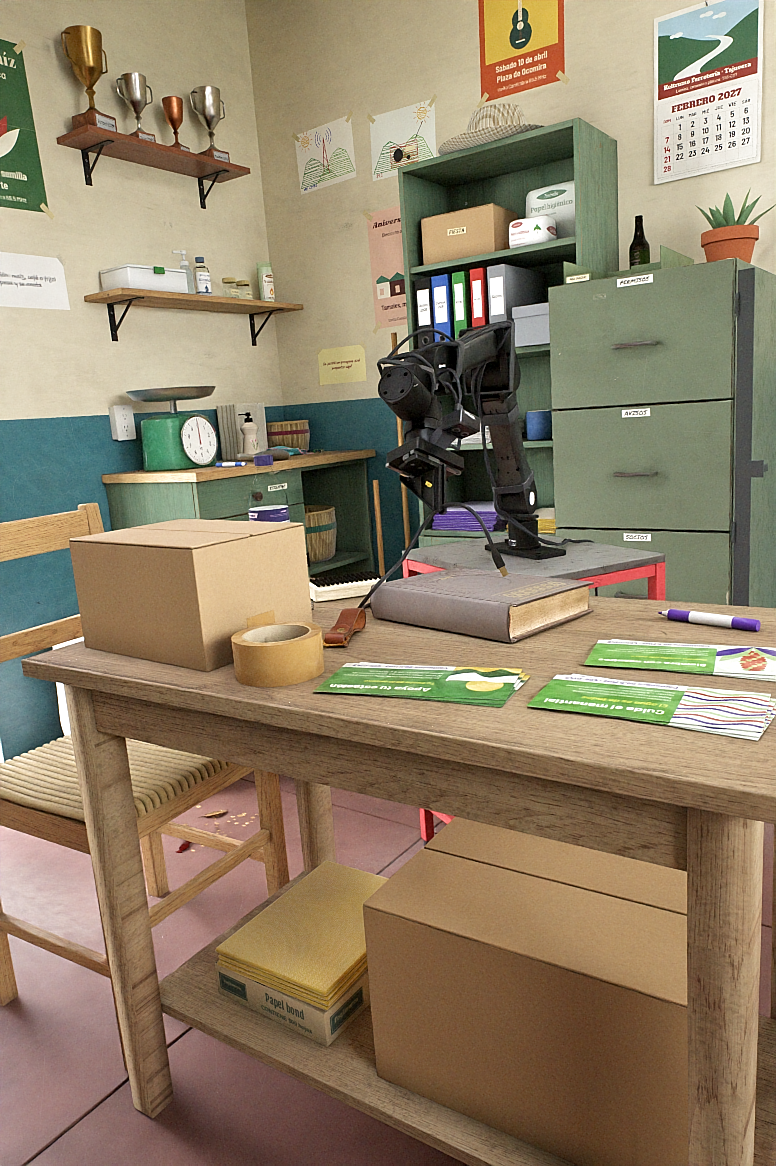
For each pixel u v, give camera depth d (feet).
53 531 5.308
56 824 4.303
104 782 3.721
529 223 8.109
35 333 8.571
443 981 3.233
